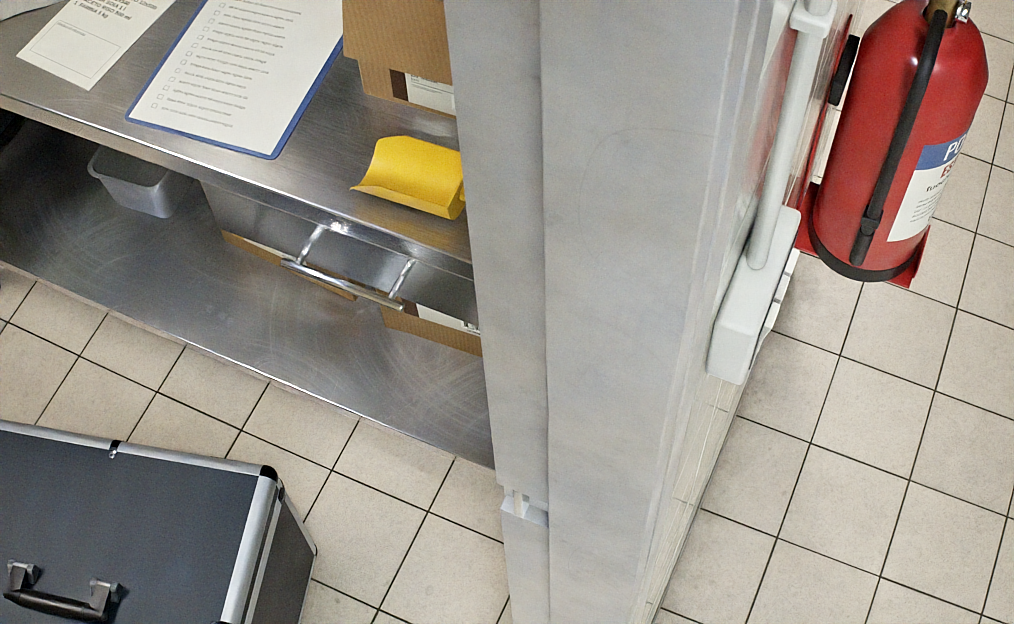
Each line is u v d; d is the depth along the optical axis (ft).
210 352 6.676
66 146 7.523
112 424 7.262
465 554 6.743
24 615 5.385
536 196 2.092
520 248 2.260
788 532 6.717
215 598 5.411
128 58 4.934
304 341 6.678
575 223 2.011
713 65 1.552
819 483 6.863
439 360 6.579
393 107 4.707
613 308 2.186
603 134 1.779
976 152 8.085
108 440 5.867
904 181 4.552
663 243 1.945
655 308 2.122
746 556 6.656
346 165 4.565
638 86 1.654
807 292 7.544
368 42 4.332
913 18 4.165
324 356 6.623
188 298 6.862
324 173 4.550
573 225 2.018
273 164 4.586
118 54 4.942
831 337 7.366
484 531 6.811
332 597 6.638
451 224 4.399
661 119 1.691
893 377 7.199
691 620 6.485
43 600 5.328
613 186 1.877
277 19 4.981
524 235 2.215
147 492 5.704
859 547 6.643
